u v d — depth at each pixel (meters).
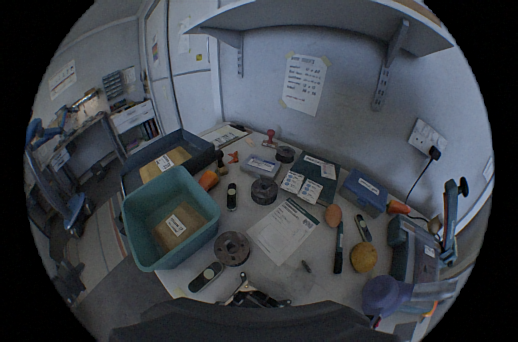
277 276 0.213
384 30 0.108
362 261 0.192
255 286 0.198
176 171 0.312
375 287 0.125
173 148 0.508
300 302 0.171
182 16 0.506
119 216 0.632
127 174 0.383
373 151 0.372
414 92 0.181
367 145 0.378
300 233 0.282
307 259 0.237
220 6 0.334
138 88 1.540
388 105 0.266
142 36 0.878
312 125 0.482
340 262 0.211
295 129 0.538
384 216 0.295
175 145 0.525
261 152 0.507
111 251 0.639
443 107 0.116
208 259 0.232
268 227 0.293
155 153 0.471
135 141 1.707
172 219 0.271
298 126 0.522
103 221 0.820
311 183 0.368
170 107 1.299
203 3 0.383
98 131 1.212
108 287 0.382
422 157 0.241
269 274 0.217
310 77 0.380
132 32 0.802
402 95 0.217
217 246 0.228
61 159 0.484
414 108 0.205
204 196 0.253
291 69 0.402
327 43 0.276
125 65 1.105
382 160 0.361
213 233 0.249
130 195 0.231
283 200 0.351
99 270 0.442
